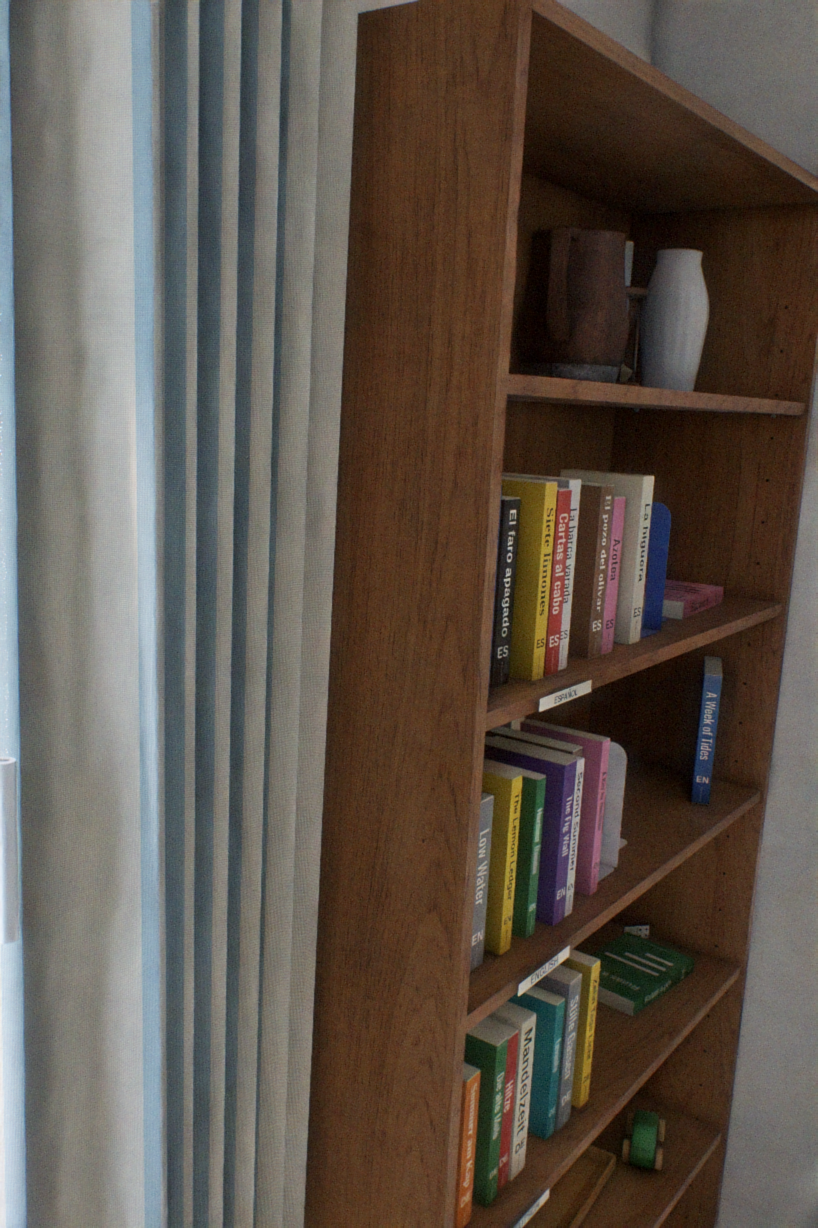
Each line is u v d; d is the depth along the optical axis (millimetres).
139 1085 868
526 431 1571
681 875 1822
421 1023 1042
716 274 1666
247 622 900
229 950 960
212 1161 949
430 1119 1050
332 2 884
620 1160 1748
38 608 825
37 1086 903
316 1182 1156
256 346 856
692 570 1746
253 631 899
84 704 825
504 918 1155
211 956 914
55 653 827
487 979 1112
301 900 1036
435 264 929
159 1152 873
